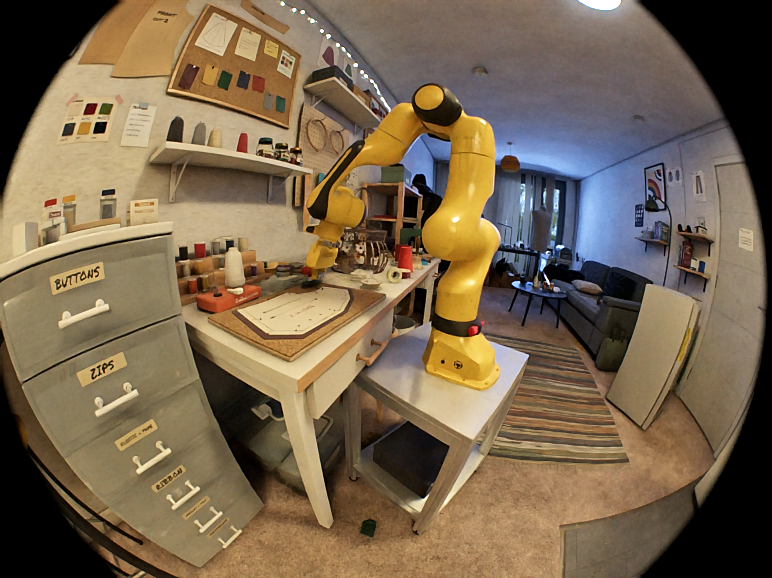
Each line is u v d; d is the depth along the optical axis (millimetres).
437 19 817
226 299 507
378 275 991
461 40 997
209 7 255
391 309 718
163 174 498
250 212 903
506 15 603
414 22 881
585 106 1226
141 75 242
